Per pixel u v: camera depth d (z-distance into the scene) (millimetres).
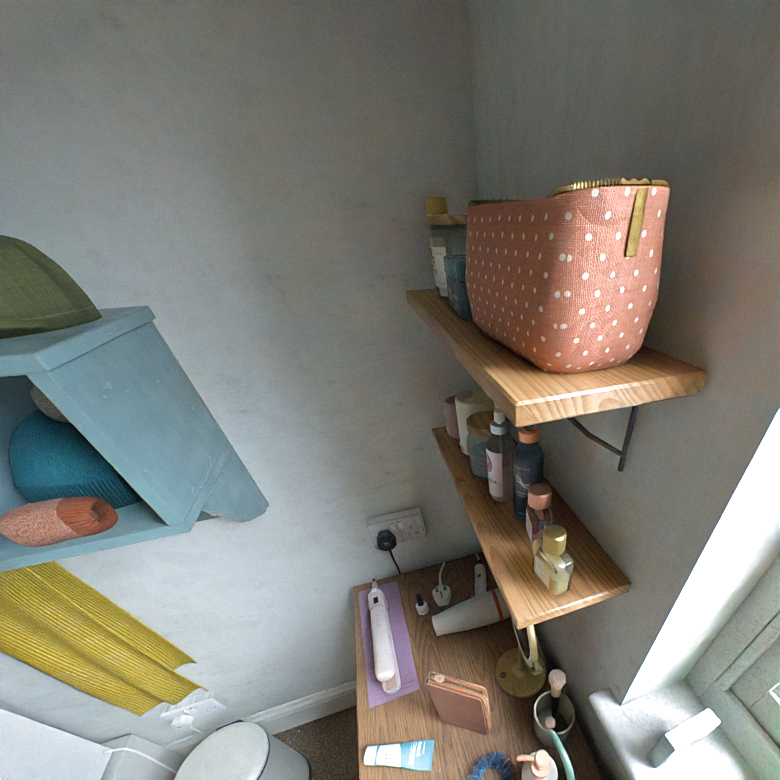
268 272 558
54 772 889
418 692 784
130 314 487
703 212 233
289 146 485
